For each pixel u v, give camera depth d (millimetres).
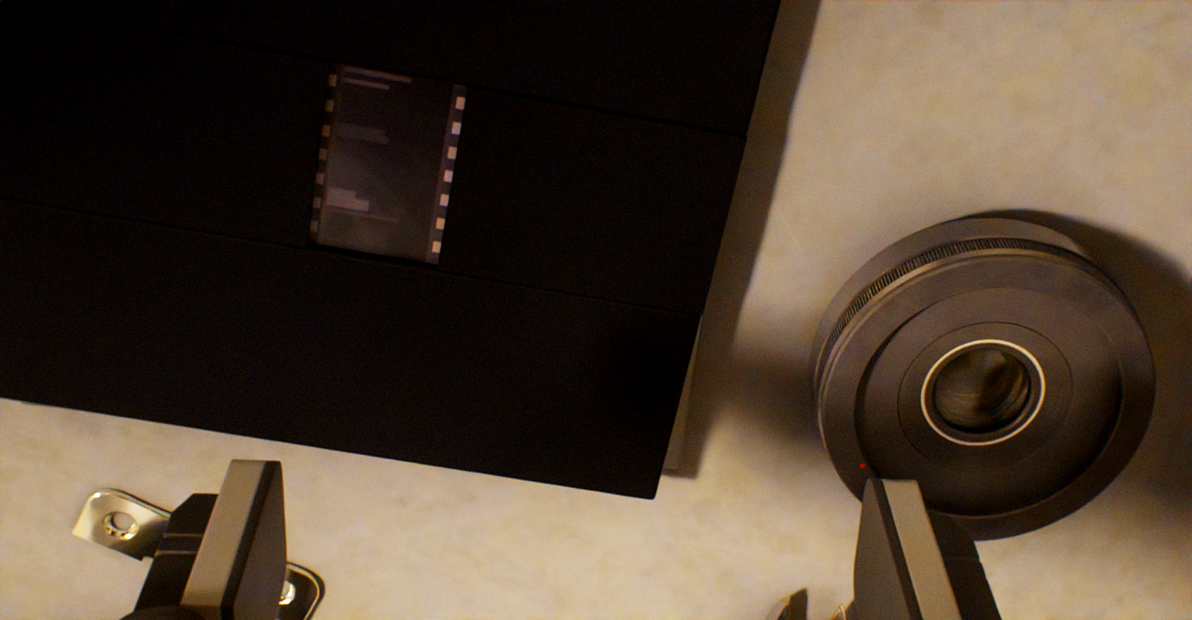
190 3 283
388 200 303
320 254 305
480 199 300
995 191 314
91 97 290
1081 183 313
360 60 288
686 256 306
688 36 287
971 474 318
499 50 287
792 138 308
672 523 348
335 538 349
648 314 311
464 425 322
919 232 308
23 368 315
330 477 342
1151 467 343
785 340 328
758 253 319
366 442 324
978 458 318
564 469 327
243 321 311
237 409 320
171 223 302
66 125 293
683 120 294
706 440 339
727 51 288
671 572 354
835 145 309
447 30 286
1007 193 314
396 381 318
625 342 314
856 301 305
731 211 315
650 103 292
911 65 302
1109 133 308
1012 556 353
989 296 300
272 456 339
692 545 351
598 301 310
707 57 288
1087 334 304
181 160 296
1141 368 304
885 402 310
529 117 293
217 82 289
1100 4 297
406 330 312
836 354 303
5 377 316
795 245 318
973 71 303
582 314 311
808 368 331
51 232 302
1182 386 334
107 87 290
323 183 301
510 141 295
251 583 222
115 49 286
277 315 311
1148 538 351
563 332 313
